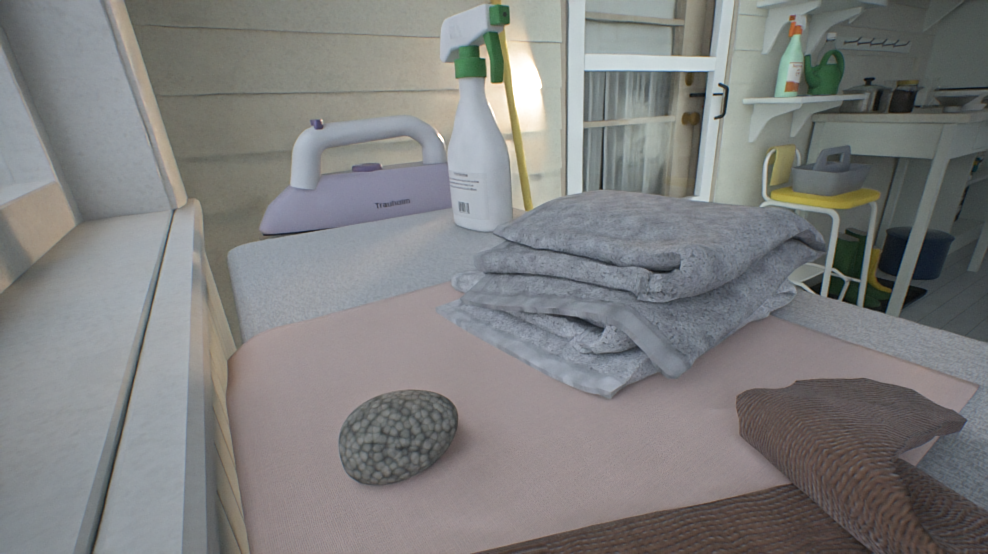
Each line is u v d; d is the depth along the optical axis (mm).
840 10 1788
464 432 204
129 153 577
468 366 255
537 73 1262
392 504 169
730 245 231
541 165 1362
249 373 263
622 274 236
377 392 236
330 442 201
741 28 1664
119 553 133
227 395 241
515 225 334
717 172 1854
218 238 969
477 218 513
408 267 419
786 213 272
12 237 376
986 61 2423
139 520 143
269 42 915
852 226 2725
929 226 2787
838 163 1818
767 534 141
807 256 288
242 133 934
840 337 267
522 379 241
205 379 235
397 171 639
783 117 1988
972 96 1742
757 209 279
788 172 1986
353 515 165
